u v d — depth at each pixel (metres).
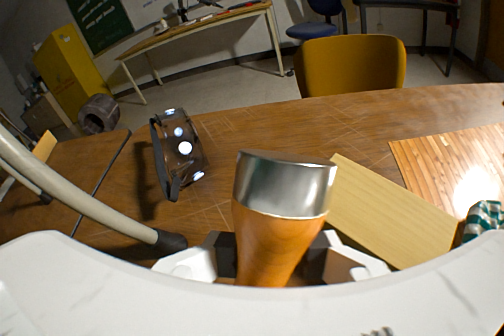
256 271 0.064
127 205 0.259
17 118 3.557
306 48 0.488
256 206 0.060
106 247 0.210
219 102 1.902
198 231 0.201
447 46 1.280
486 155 0.106
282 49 2.257
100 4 2.059
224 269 0.076
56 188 0.097
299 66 0.524
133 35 2.360
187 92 2.325
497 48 0.530
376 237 0.106
